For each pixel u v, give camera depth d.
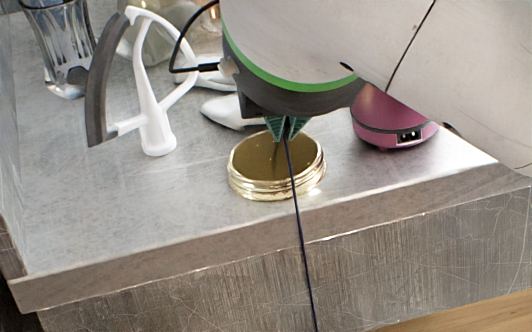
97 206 0.911
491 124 0.498
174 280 0.897
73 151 0.978
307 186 0.889
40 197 0.930
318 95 0.615
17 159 0.957
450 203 0.912
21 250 0.845
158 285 0.896
